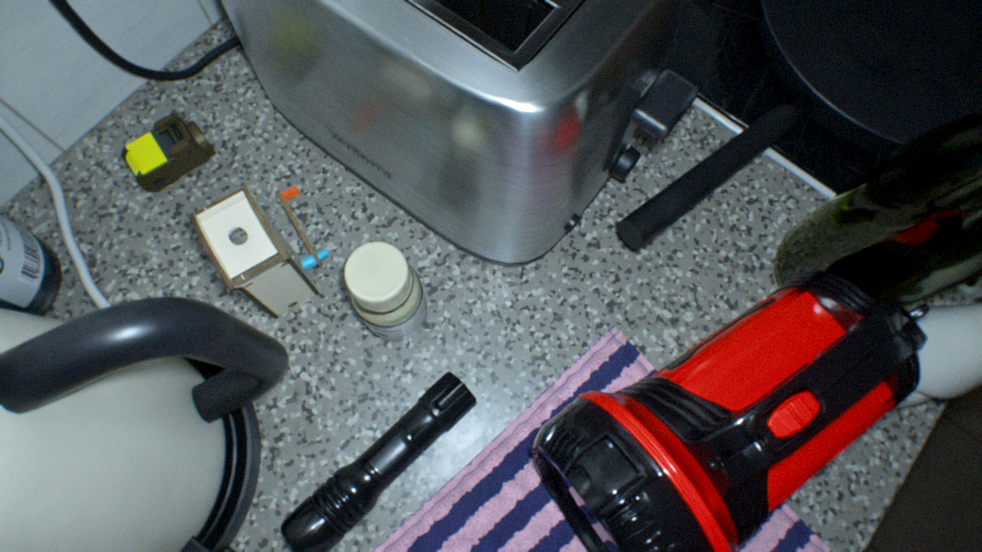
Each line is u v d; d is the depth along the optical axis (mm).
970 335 325
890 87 505
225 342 265
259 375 326
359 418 417
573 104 282
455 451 413
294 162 472
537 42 285
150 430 304
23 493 226
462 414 403
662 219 395
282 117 484
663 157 484
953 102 503
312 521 366
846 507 410
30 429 230
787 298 364
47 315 431
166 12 463
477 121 288
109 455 272
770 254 462
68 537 255
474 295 446
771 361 345
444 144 318
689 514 286
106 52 412
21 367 219
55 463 240
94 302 425
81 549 267
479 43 283
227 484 381
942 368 346
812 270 379
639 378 427
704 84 505
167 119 440
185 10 475
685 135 490
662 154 485
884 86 505
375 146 382
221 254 345
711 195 475
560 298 447
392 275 344
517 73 280
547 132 286
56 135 453
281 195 436
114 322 225
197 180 465
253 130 480
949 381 349
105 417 273
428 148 333
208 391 354
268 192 464
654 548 284
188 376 368
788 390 292
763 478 308
